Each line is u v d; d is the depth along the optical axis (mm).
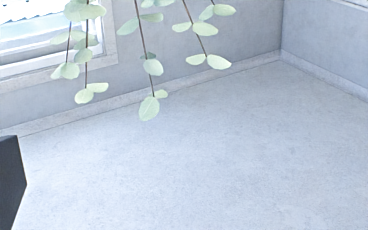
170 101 3132
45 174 2501
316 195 2281
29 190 2392
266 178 2406
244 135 2752
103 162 2574
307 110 2969
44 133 2849
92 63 2910
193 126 2856
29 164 2583
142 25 2991
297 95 3139
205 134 2776
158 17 495
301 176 2410
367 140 2663
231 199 2279
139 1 2916
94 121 2948
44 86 2826
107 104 3076
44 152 2677
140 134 2801
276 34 3590
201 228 2120
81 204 2287
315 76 3358
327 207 2207
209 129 2821
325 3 3161
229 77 3404
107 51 2928
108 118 2973
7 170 79
